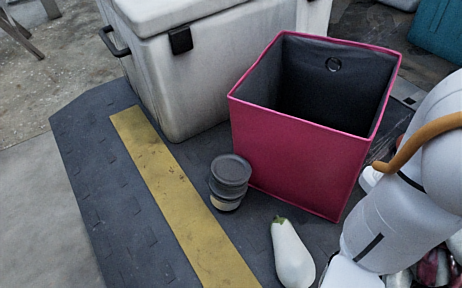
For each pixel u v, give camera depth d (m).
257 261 0.682
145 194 0.821
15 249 1.565
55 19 3.217
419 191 0.245
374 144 0.864
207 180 0.832
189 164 0.874
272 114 0.581
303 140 0.588
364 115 0.803
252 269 0.671
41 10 3.389
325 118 0.870
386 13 1.315
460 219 0.237
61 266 1.488
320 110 0.864
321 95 0.832
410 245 0.262
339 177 0.602
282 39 0.771
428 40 1.098
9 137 2.110
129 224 0.785
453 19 0.999
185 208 0.776
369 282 0.325
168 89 0.786
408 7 1.277
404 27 1.234
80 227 1.618
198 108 0.880
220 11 0.741
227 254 0.691
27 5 3.508
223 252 0.695
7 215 1.702
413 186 0.239
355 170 0.573
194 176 0.846
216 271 0.668
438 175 0.183
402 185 0.251
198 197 0.794
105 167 0.912
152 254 0.724
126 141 0.944
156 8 0.655
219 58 0.810
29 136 2.100
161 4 0.662
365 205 0.296
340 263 0.336
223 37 0.776
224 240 0.713
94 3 3.391
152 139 0.940
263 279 0.656
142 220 0.779
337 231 0.711
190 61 0.768
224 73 0.850
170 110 0.832
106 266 0.745
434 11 1.037
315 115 0.882
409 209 0.242
